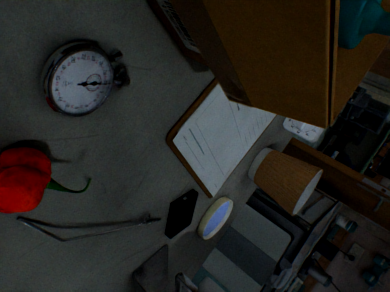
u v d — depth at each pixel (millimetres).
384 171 4750
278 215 1174
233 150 499
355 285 2335
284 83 189
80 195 291
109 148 289
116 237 374
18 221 251
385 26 176
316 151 1691
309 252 2045
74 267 340
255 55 174
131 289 481
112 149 292
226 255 1184
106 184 311
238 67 197
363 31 184
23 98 204
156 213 420
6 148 212
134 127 300
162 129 336
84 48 204
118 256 401
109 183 314
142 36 252
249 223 1134
